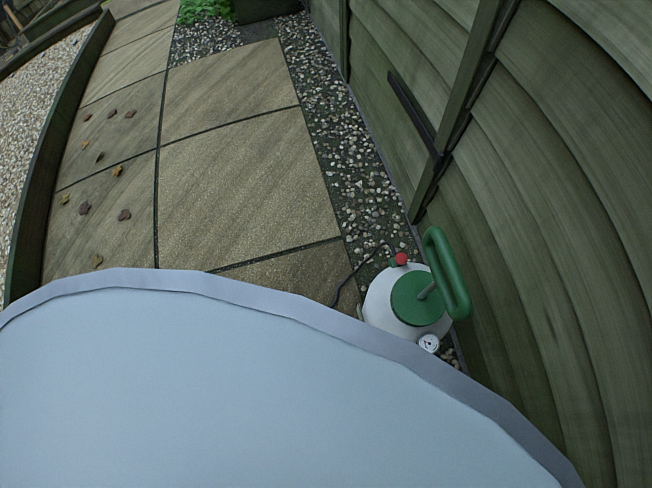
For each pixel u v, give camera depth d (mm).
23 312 150
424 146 669
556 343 383
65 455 116
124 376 136
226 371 138
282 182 1002
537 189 360
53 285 154
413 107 664
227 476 119
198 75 1261
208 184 1014
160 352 141
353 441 125
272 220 952
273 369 138
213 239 936
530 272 423
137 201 1006
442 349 797
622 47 162
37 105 1176
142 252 929
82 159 1117
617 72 187
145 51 1421
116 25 1673
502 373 573
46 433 120
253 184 1004
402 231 929
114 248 939
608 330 275
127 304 151
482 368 672
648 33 131
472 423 124
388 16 604
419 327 522
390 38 634
